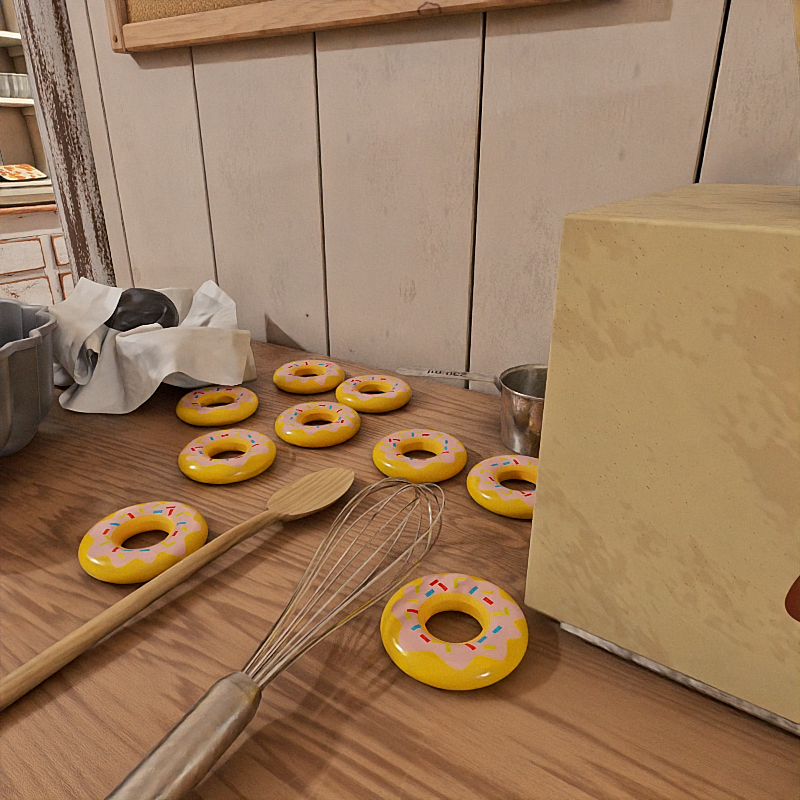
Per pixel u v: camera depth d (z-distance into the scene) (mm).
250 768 236
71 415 540
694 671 258
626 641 273
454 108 521
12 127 2865
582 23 447
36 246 2498
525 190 511
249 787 229
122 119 760
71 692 268
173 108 705
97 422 526
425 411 550
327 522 389
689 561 244
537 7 460
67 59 772
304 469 452
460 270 569
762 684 242
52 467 453
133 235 824
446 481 436
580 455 257
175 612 314
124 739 247
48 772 234
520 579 339
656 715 258
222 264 746
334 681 274
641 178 460
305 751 243
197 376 536
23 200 2472
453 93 517
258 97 633
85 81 775
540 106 483
